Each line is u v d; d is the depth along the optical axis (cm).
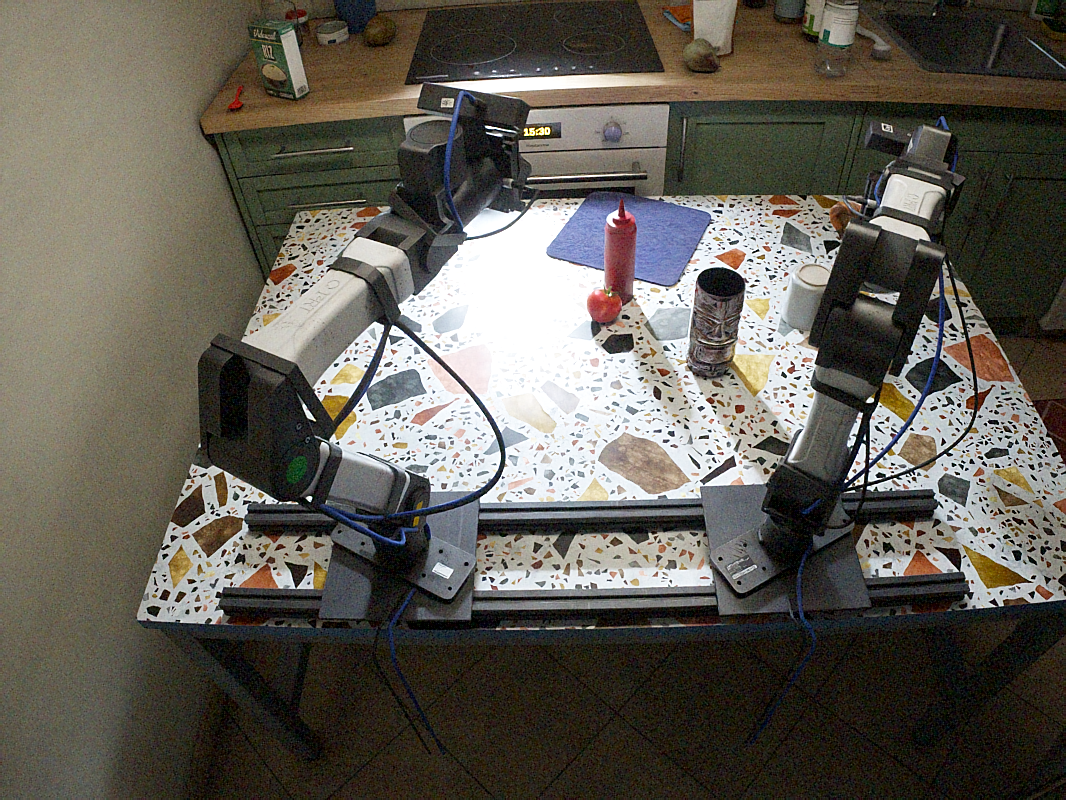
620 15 182.5
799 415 112.5
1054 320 206.6
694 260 140.6
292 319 62.2
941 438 107.7
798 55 163.0
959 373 116.9
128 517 125.6
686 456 108.3
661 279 136.4
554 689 155.4
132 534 126.5
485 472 108.1
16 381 97.2
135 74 129.3
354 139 165.9
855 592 87.5
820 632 94.3
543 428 113.4
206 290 161.3
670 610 89.2
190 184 153.6
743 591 87.7
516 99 71.8
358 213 158.2
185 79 150.0
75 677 105.3
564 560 97.3
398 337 129.4
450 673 159.0
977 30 185.9
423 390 120.2
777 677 154.0
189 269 153.2
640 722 149.4
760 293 133.1
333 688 157.3
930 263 59.3
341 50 177.2
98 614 113.6
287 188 175.0
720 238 145.3
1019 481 101.2
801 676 153.7
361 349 127.8
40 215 102.8
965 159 168.5
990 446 106.1
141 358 132.9
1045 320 207.8
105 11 117.5
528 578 95.7
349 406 65.2
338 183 174.5
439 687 156.8
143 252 134.1
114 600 118.8
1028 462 103.4
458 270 141.9
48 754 95.8
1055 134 162.6
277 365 57.5
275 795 141.0
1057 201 177.4
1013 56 182.2
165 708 131.6
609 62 160.6
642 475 106.3
